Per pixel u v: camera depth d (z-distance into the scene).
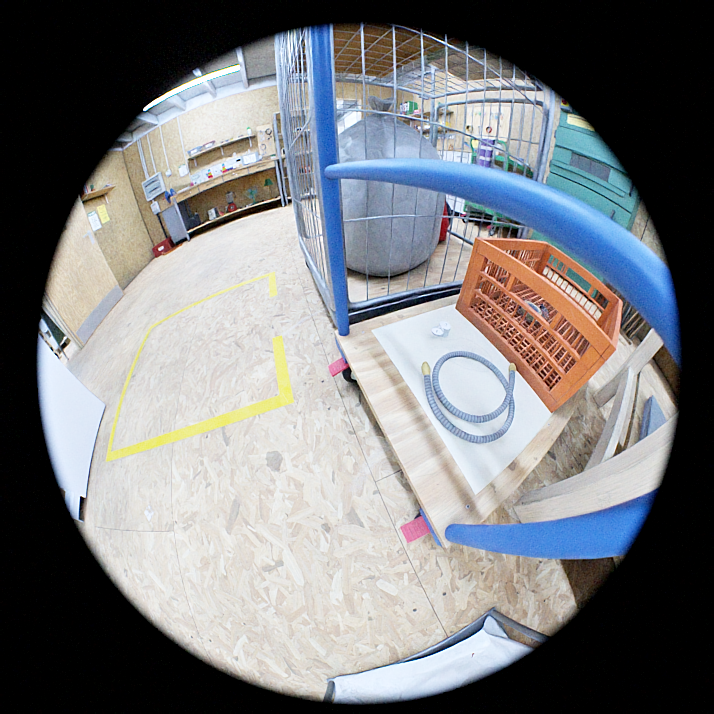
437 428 0.315
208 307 0.896
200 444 0.457
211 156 1.912
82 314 0.830
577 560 0.180
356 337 0.452
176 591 0.181
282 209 2.644
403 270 0.585
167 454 0.423
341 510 0.377
